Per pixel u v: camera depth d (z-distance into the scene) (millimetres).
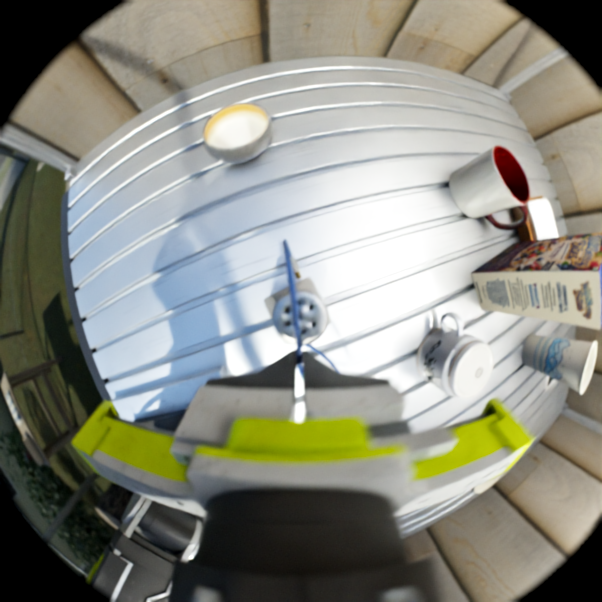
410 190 265
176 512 113
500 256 260
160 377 240
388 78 232
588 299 94
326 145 237
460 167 236
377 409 73
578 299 108
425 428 287
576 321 115
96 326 222
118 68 79
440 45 161
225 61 178
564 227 303
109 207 210
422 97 241
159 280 231
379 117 239
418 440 57
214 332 243
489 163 171
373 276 257
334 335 258
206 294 240
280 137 230
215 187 228
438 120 247
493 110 256
